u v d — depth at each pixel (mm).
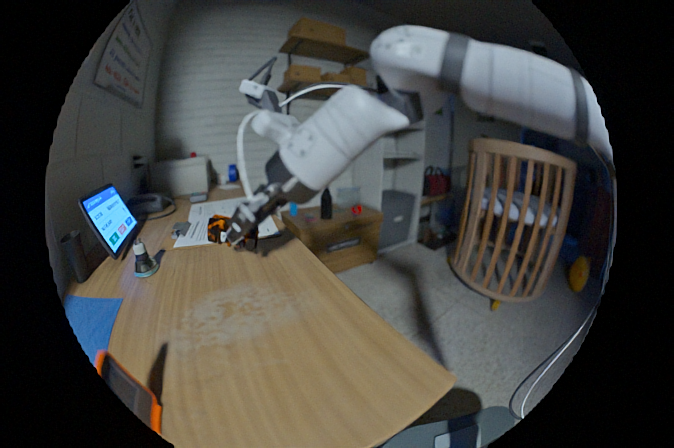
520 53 82
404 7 1436
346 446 86
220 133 1300
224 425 90
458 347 820
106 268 260
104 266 264
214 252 407
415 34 138
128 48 365
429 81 166
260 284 317
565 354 312
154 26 542
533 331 701
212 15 947
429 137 2386
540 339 607
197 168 943
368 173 1731
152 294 242
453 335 913
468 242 1280
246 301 274
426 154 2424
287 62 1378
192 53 999
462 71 121
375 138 210
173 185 893
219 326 218
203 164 958
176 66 975
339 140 202
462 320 1010
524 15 621
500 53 94
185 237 454
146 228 499
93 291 179
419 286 1412
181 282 291
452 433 229
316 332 227
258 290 302
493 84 110
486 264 1581
